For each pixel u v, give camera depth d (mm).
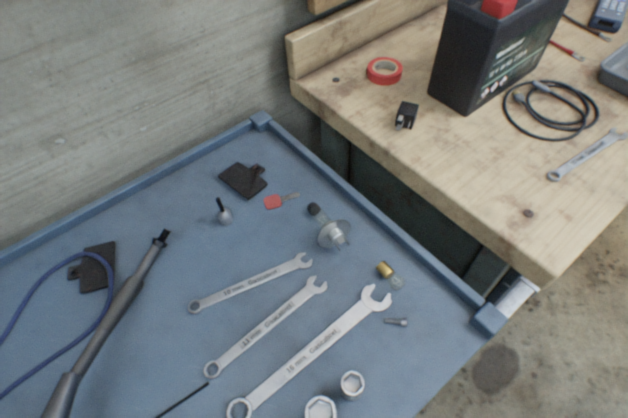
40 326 447
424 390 402
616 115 572
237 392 403
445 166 522
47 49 413
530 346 1245
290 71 626
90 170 535
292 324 443
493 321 423
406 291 464
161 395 403
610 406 1143
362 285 469
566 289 1353
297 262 483
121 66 474
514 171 515
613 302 1323
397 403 395
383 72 641
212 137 596
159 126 562
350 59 663
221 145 604
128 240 511
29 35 396
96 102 482
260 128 613
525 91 607
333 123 613
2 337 435
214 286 472
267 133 621
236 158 591
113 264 481
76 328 445
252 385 407
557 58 654
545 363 1215
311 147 840
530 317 1299
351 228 516
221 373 414
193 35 509
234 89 608
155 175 558
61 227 511
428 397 398
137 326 445
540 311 1310
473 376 1197
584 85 612
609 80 596
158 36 480
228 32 539
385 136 556
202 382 410
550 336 1262
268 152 597
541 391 1169
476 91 538
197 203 544
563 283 1366
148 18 460
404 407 393
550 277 436
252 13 544
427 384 405
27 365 422
